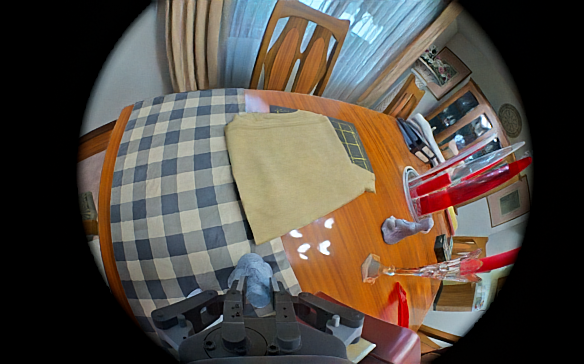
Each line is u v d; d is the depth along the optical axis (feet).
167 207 0.479
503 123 1.583
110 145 0.327
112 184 0.300
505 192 1.943
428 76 3.425
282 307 0.205
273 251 0.642
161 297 0.255
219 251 0.527
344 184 0.977
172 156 0.582
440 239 1.373
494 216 2.431
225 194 0.659
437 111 4.046
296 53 1.620
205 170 0.656
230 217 0.624
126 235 0.281
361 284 0.738
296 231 0.744
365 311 0.641
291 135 0.982
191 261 0.438
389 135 1.938
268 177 0.730
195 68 1.920
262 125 0.925
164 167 0.538
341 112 1.520
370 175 1.218
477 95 2.194
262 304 0.288
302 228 0.767
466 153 0.883
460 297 2.534
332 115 1.400
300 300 0.268
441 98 4.294
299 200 0.793
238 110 0.916
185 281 0.374
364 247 0.882
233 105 0.915
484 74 1.777
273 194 0.694
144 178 0.450
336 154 1.076
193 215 0.538
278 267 0.612
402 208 1.295
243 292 0.273
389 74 3.955
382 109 5.779
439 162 2.392
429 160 2.309
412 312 0.751
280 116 1.049
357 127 1.529
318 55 1.740
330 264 0.731
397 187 1.409
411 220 1.303
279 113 1.065
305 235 0.755
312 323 0.216
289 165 0.865
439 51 3.282
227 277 0.484
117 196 0.309
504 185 1.739
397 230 0.924
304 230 0.766
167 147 0.581
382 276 0.830
